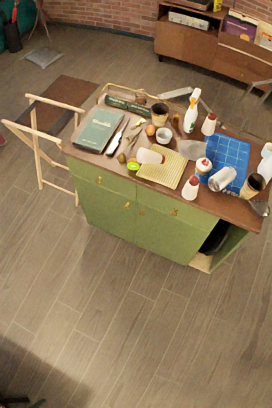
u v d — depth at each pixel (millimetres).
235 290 1818
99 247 1962
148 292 1821
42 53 2962
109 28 3194
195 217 1203
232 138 1264
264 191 1138
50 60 2916
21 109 2590
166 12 2528
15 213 2076
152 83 2748
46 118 2508
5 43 3092
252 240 1984
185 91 2530
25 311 1743
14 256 1920
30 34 3081
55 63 2938
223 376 1542
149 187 1155
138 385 1533
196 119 1239
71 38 3208
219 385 1512
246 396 1446
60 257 1925
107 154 1198
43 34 3306
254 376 1519
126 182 1217
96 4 2906
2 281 1832
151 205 1294
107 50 3044
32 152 2340
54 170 2253
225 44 2337
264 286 1823
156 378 1555
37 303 1773
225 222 1697
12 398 1398
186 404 1457
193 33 2375
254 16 2211
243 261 1912
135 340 1675
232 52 2359
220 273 1875
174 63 2926
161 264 1909
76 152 1222
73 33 3274
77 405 1452
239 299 1787
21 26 3169
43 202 2120
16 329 1682
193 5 2101
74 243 1974
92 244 1972
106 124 1269
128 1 2723
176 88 2718
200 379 1542
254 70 2407
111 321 1731
